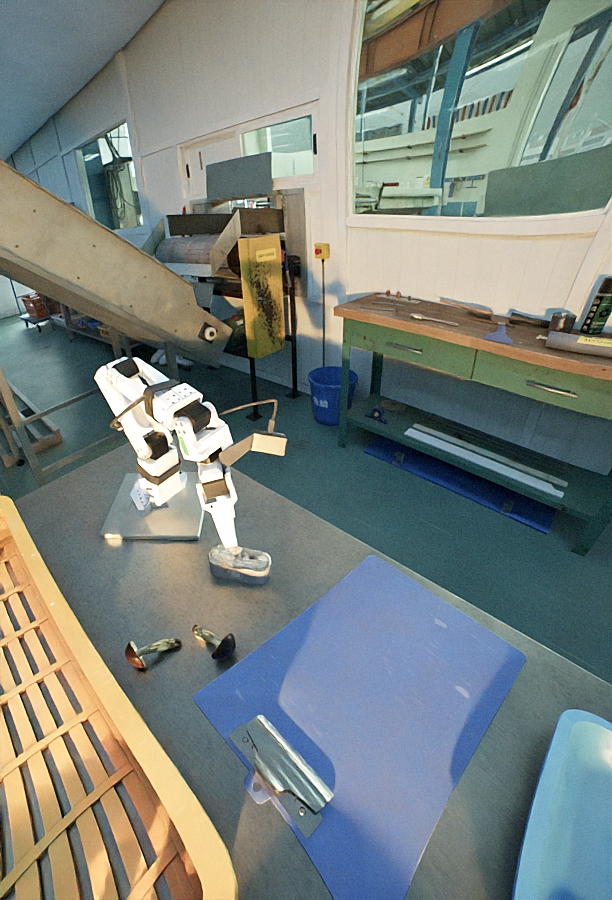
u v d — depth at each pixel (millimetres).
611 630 1130
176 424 474
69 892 270
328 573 519
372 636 428
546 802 265
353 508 1797
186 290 1994
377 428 1969
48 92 3010
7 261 1395
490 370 1371
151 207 3138
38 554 493
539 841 252
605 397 1107
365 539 1632
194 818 246
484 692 351
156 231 2470
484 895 256
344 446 2192
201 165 2550
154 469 572
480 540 1523
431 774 303
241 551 534
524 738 319
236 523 620
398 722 343
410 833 276
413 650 404
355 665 402
